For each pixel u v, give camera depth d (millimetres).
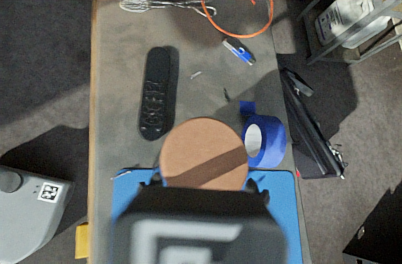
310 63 1549
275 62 527
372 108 1642
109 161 380
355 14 1296
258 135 443
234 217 66
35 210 821
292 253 427
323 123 1486
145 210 66
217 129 281
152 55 431
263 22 546
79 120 1083
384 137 1607
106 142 385
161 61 433
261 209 71
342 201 1384
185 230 66
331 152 940
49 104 1063
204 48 483
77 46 1163
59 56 1127
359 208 1406
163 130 405
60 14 1178
